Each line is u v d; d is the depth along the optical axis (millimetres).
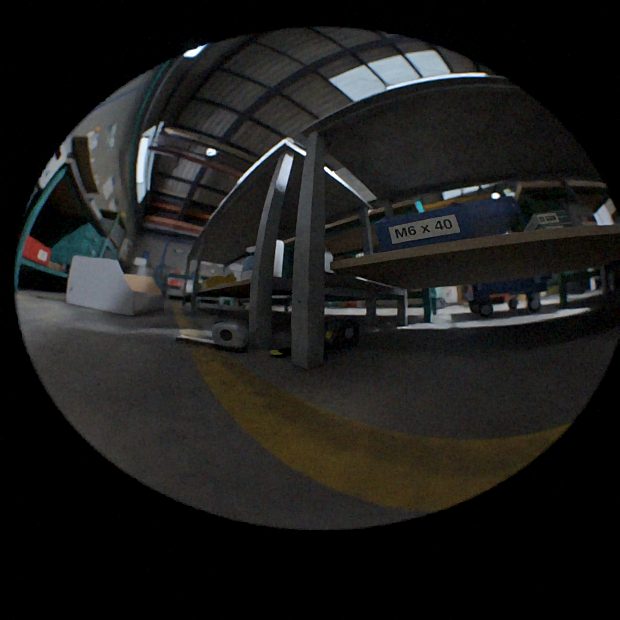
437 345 315
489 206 625
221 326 297
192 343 299
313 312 261
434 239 202
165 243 4212
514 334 233
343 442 66
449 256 191
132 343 181
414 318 1017
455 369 168
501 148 223
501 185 3816
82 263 262
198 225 5379
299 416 104
